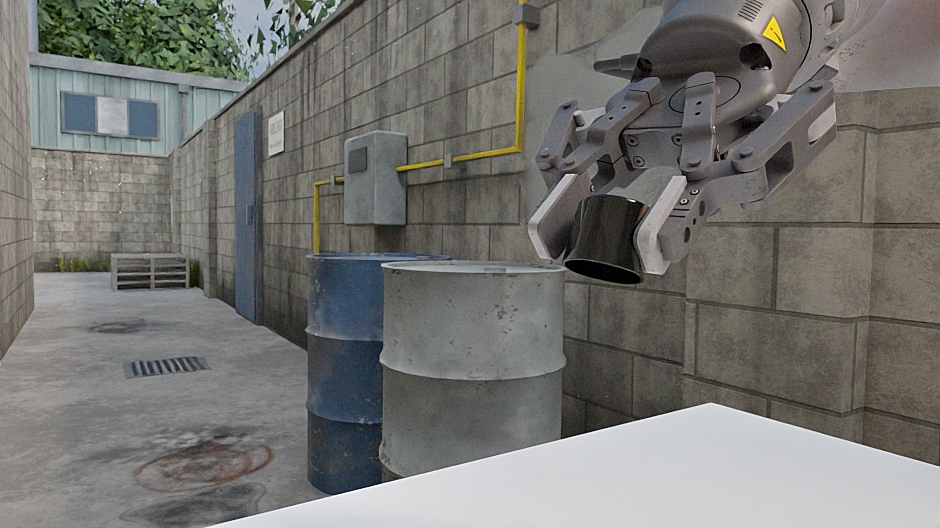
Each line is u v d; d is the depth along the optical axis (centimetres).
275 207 546.5
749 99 26.3
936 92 119.9
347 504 57.7
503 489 61.7
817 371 130.6
